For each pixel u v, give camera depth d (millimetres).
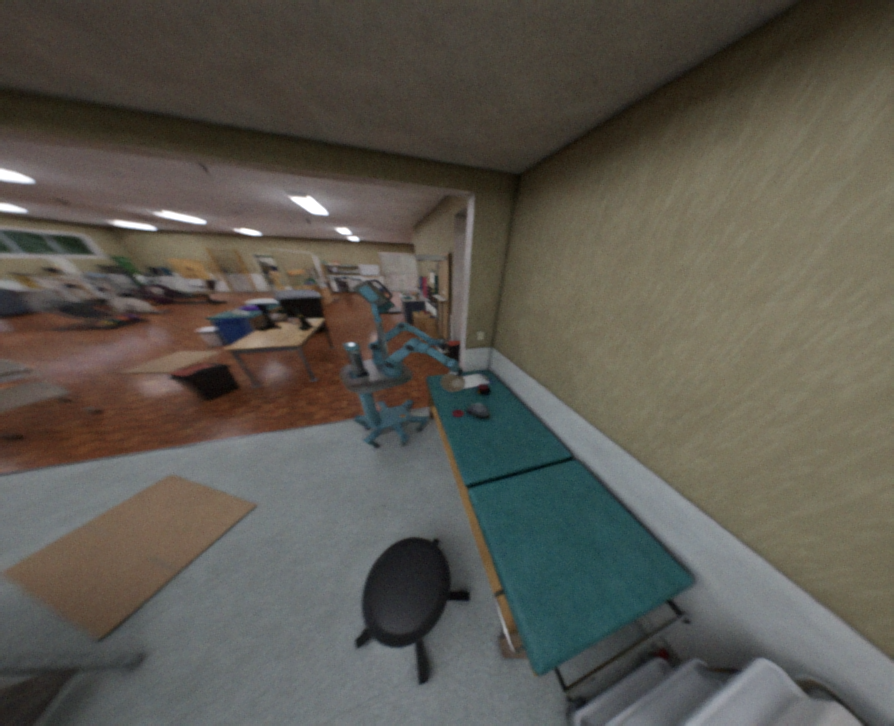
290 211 4254
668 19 523
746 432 655
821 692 591
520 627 691
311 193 3007
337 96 810
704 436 749
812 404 542
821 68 469
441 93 778
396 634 764
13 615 1043
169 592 1131
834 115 464
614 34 561
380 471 1818
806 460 562
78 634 998
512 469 1210
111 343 4127
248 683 898
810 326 528
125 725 810
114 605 1079
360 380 1590
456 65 665
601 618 706
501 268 1804
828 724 460
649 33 556
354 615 1079
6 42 643
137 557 1252
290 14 542
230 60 676
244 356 3792
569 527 948
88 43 637
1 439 1992
